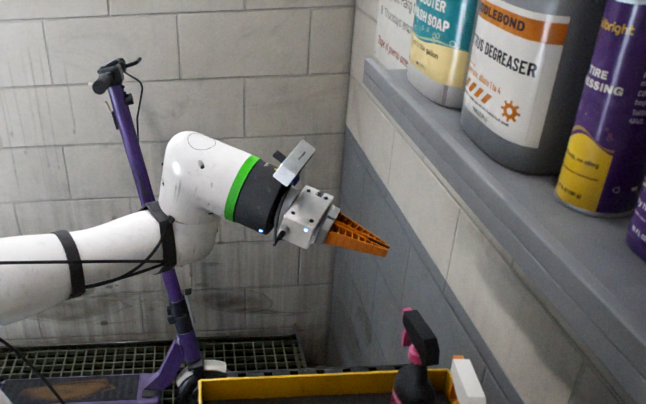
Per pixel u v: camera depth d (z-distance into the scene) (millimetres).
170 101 1935
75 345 2296
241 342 2305
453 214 1163
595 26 538
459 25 742
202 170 873
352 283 1982
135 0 1783
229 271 2259
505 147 624
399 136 1458
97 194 2091
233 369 2373
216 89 1919
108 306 2325
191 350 1846
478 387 814
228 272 2261
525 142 602
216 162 872
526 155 607
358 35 1784
